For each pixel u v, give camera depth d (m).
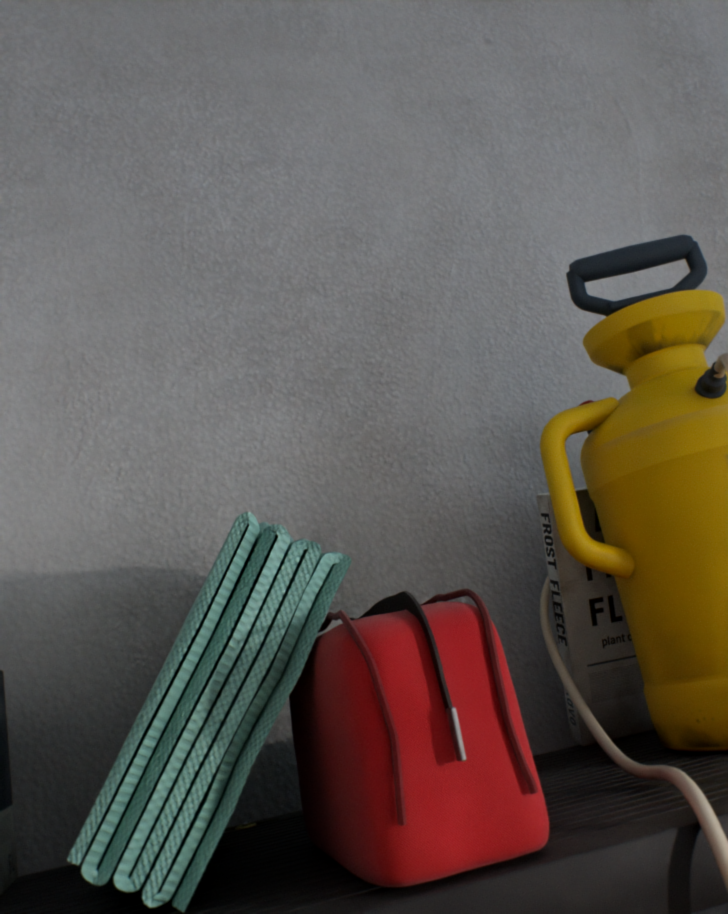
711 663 0.600
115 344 0.878
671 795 0.491
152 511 0.837
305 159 0.991
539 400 0.957
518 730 0.425
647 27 1.176
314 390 0.908
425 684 0.418
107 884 0.567
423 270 0.971
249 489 0.860
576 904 0.398
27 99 0.949
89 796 0.750
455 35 1.099
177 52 1.009
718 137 1.137
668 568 0.628
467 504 0.903
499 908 0.390
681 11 1.203
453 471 0.912
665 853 0.413
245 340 0.909
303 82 1.026
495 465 0.924
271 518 0.855
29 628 0.783
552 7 1.153
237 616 0.476
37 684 0.769
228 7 1.042
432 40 1.090
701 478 0.620
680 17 1.199
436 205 1.005
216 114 0.987
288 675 0.477
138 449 0.851
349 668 0.422
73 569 0.807
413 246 0.980
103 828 0.428
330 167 0.995
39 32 0.977
